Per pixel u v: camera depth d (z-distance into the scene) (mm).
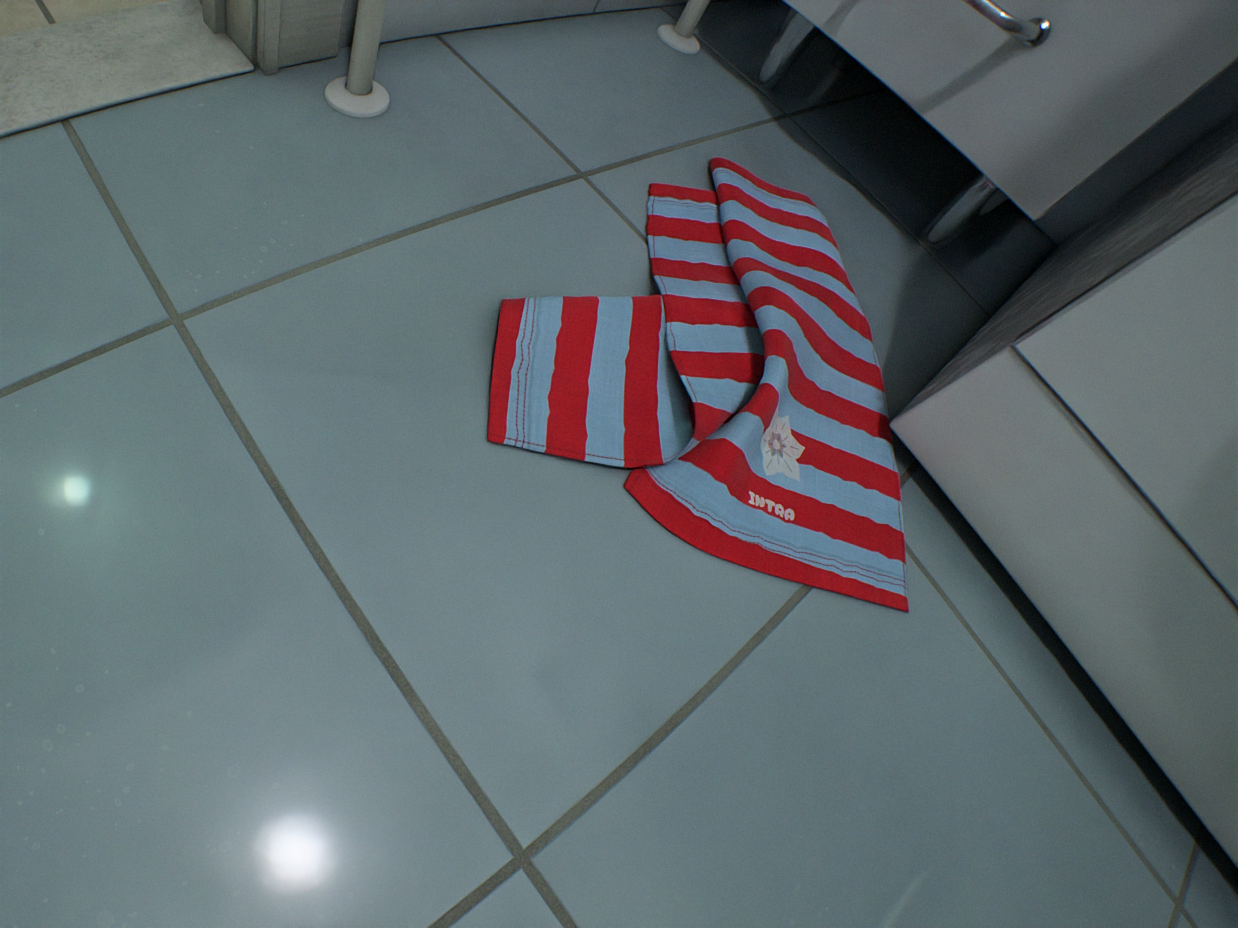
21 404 318
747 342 426
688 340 419
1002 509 381
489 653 314
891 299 525
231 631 292
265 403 349
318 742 279
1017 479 366
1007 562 390
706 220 505
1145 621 329
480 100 516
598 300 415
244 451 334
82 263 364
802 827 303
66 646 272
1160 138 551
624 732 309
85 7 477
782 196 545
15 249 359
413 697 297
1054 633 399
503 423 372
